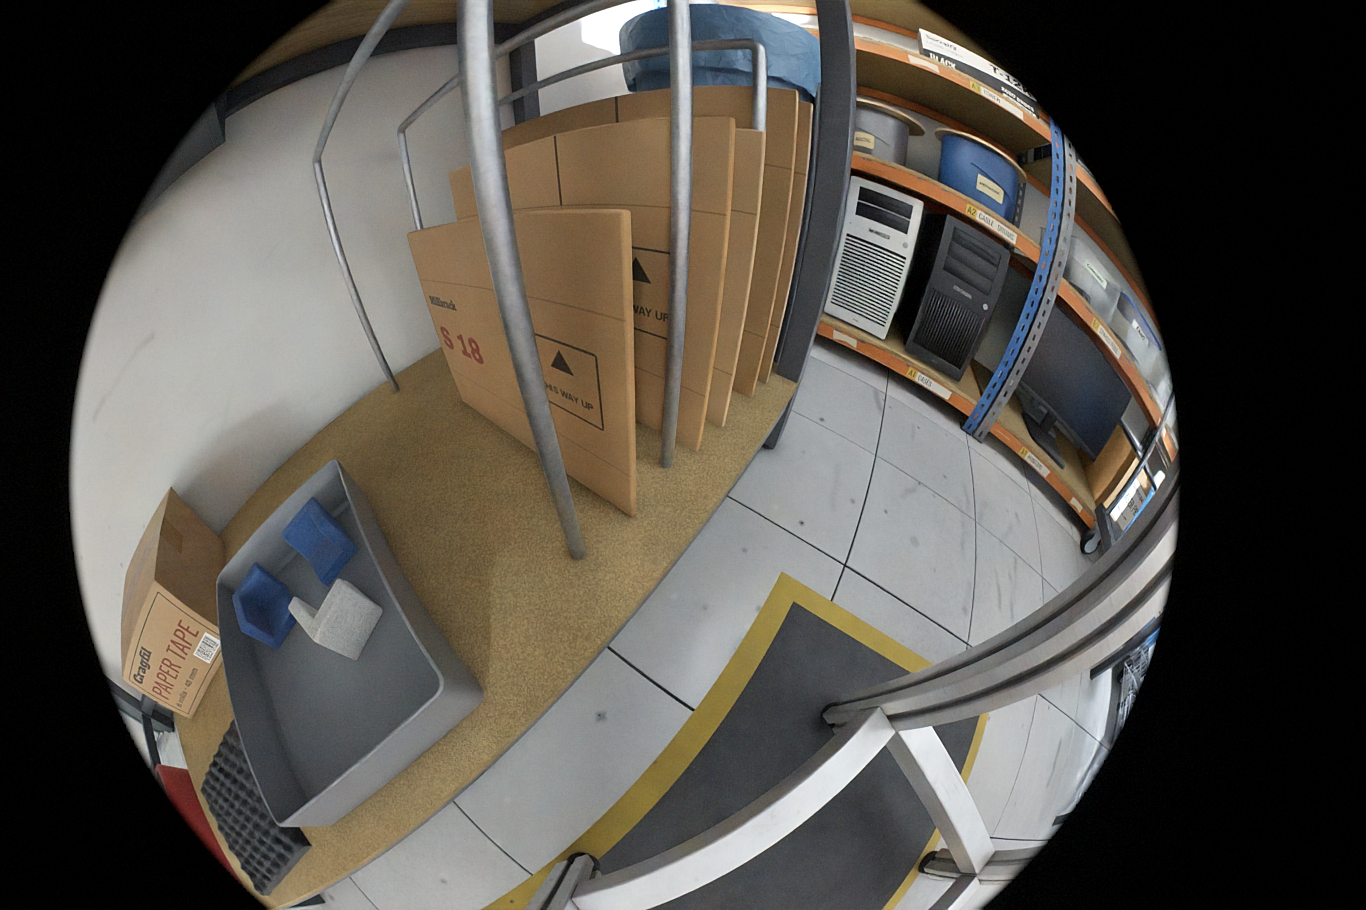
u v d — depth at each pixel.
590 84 0.446
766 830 0.149
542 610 0.272
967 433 0.630
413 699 0.210
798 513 0.509
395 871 0.149
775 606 0.412
